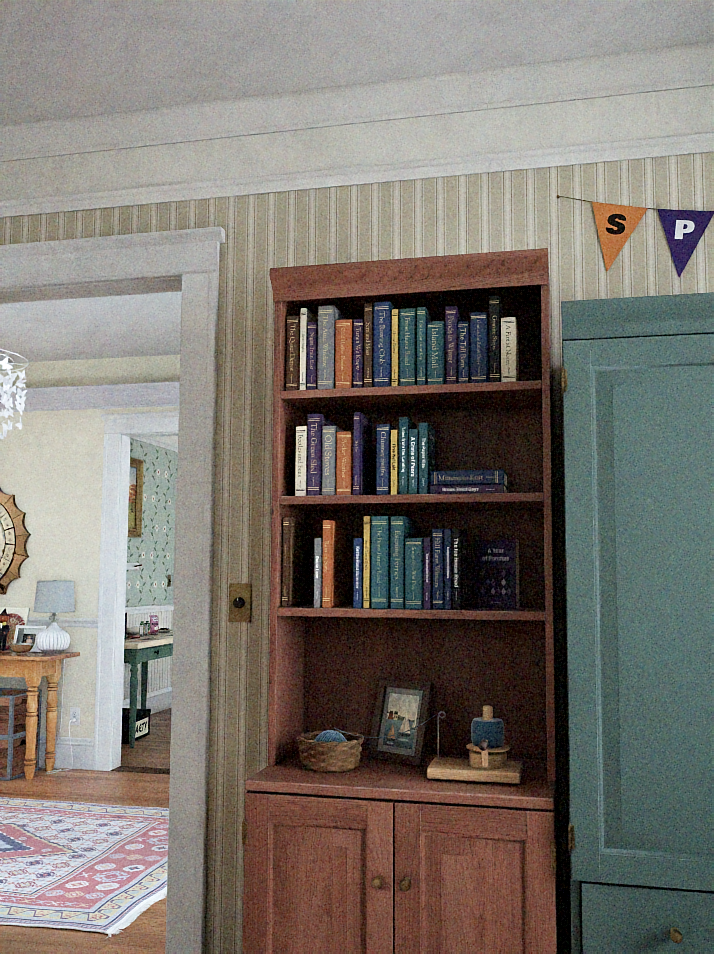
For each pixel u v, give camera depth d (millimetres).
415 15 2352
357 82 2676
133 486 7955
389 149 2712
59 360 6249
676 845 1903
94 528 6081
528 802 2002
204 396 2752
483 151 2646
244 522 2705
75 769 5913
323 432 2396
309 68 2603
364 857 2077
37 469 6219
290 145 2786
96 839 4343
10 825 4572
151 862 4006
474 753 2173
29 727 5638
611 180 2554
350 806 2090
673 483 1968
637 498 1982
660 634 1945
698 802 1897
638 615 1959
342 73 2628
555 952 1961
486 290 2444
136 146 2898
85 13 2352
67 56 2550
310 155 2768
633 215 2524
